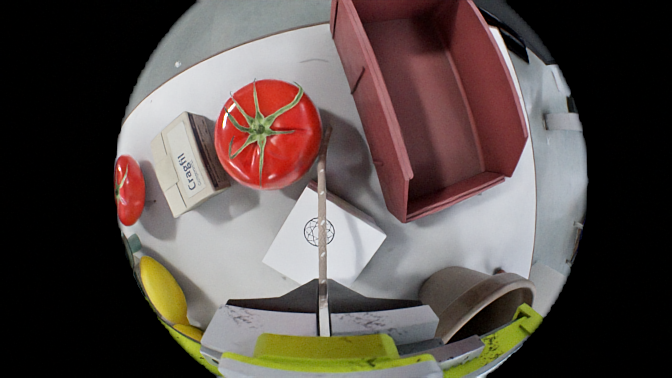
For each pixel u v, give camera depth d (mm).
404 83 191
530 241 233
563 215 1169
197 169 151
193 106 177
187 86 173
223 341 51
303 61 185
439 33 187
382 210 205
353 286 210
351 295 103
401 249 211
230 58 176
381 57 186
